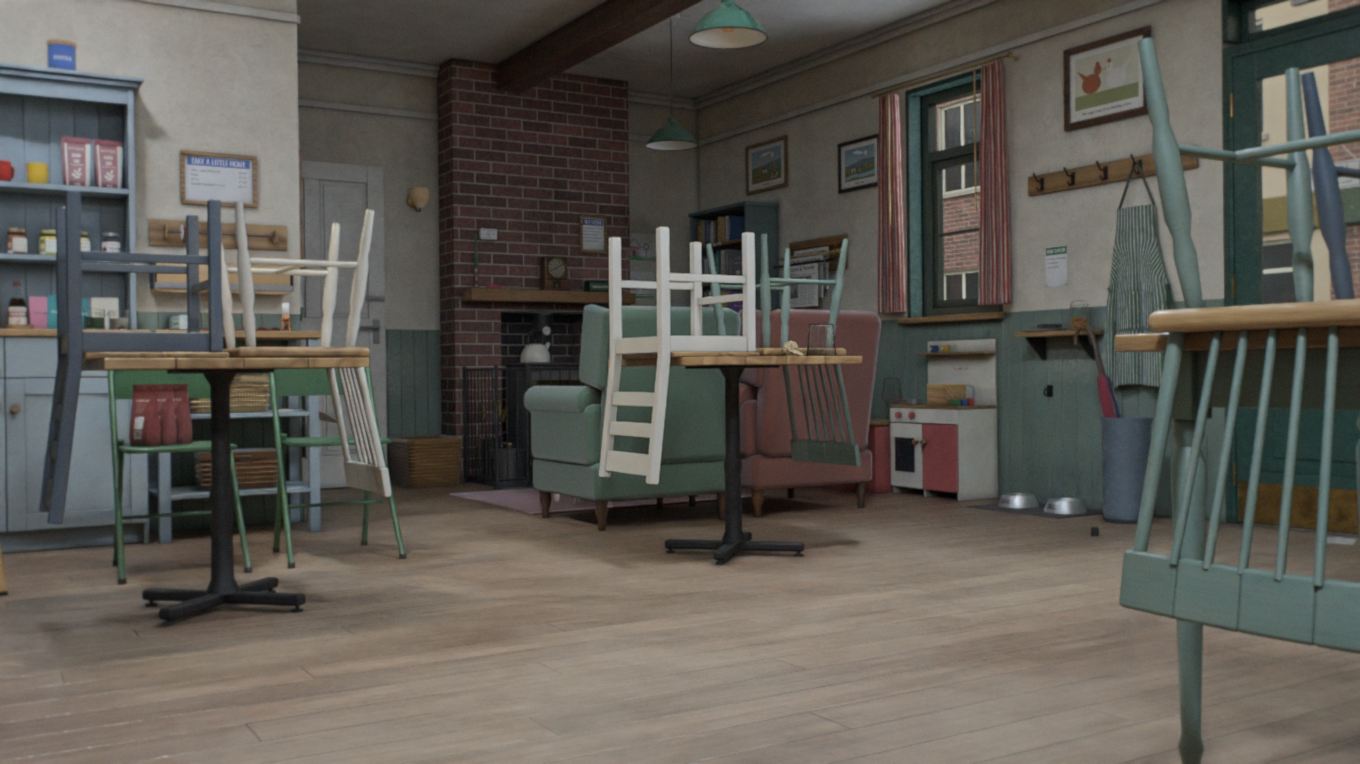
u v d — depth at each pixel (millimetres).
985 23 6573
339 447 7470
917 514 5800
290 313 5786
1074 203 6068
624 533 5231
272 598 3568
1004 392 6487
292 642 3157
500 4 6681
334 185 7461
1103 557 4421
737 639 3134
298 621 3427
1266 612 1639
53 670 2882
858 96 7484
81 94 5139
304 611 3572
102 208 5345
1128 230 5712
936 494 6643
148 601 3761
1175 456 1960
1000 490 6521
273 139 5746
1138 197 5741
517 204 8040
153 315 5470
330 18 6907
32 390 4838
